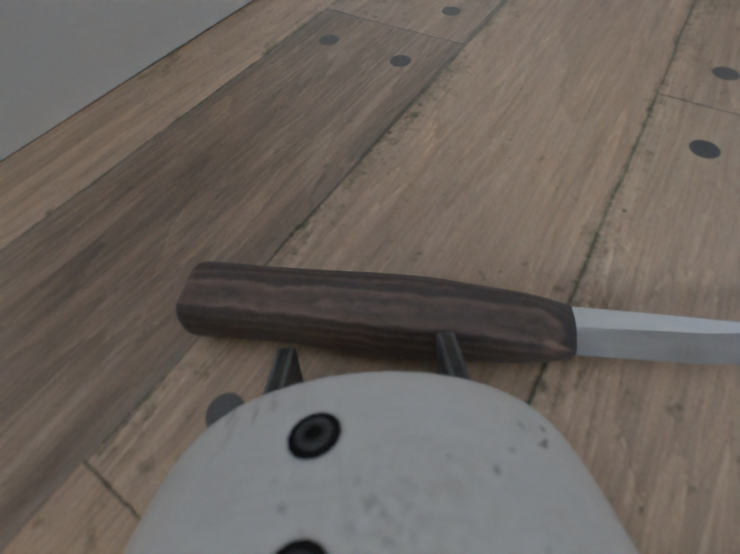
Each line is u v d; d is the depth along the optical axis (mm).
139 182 171
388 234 147
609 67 196
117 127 194
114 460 109
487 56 209
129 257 149
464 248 141
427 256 140
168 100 205
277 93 202
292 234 150
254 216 156
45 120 193
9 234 159
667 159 159
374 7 247
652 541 92
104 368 124
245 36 237
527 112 181
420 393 53
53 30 180
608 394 111
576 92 187
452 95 192
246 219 156
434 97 192
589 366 115
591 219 145
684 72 190
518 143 170
